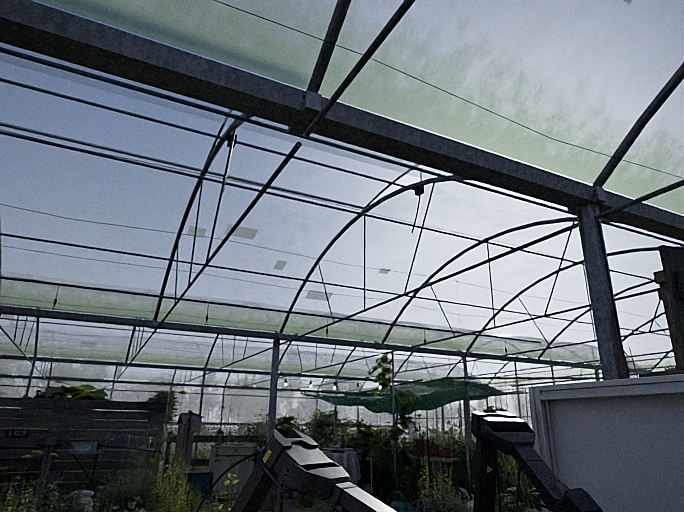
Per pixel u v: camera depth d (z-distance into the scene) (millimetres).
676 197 3457
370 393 10493
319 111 2258
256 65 2195
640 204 3302
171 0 1963
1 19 1776
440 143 2594
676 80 2768
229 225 6313
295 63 2235
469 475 6759
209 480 8209
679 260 1868
